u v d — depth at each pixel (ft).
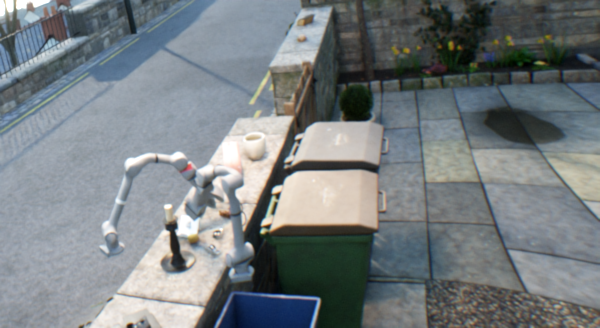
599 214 9.093
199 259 7.382
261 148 9.680
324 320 7.217
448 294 8.195
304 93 12.746
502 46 16.129
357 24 19.304
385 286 8.954
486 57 16.013
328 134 9.246
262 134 9.863
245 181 9.181
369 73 18.467
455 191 10.887
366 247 6.542
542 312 7.462
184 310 6.382
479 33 16.471
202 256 7.431
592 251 8.355
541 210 9.448
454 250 9.139
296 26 18.220
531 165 10.850
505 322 7.410
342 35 19.805
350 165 8.154
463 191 10.771
